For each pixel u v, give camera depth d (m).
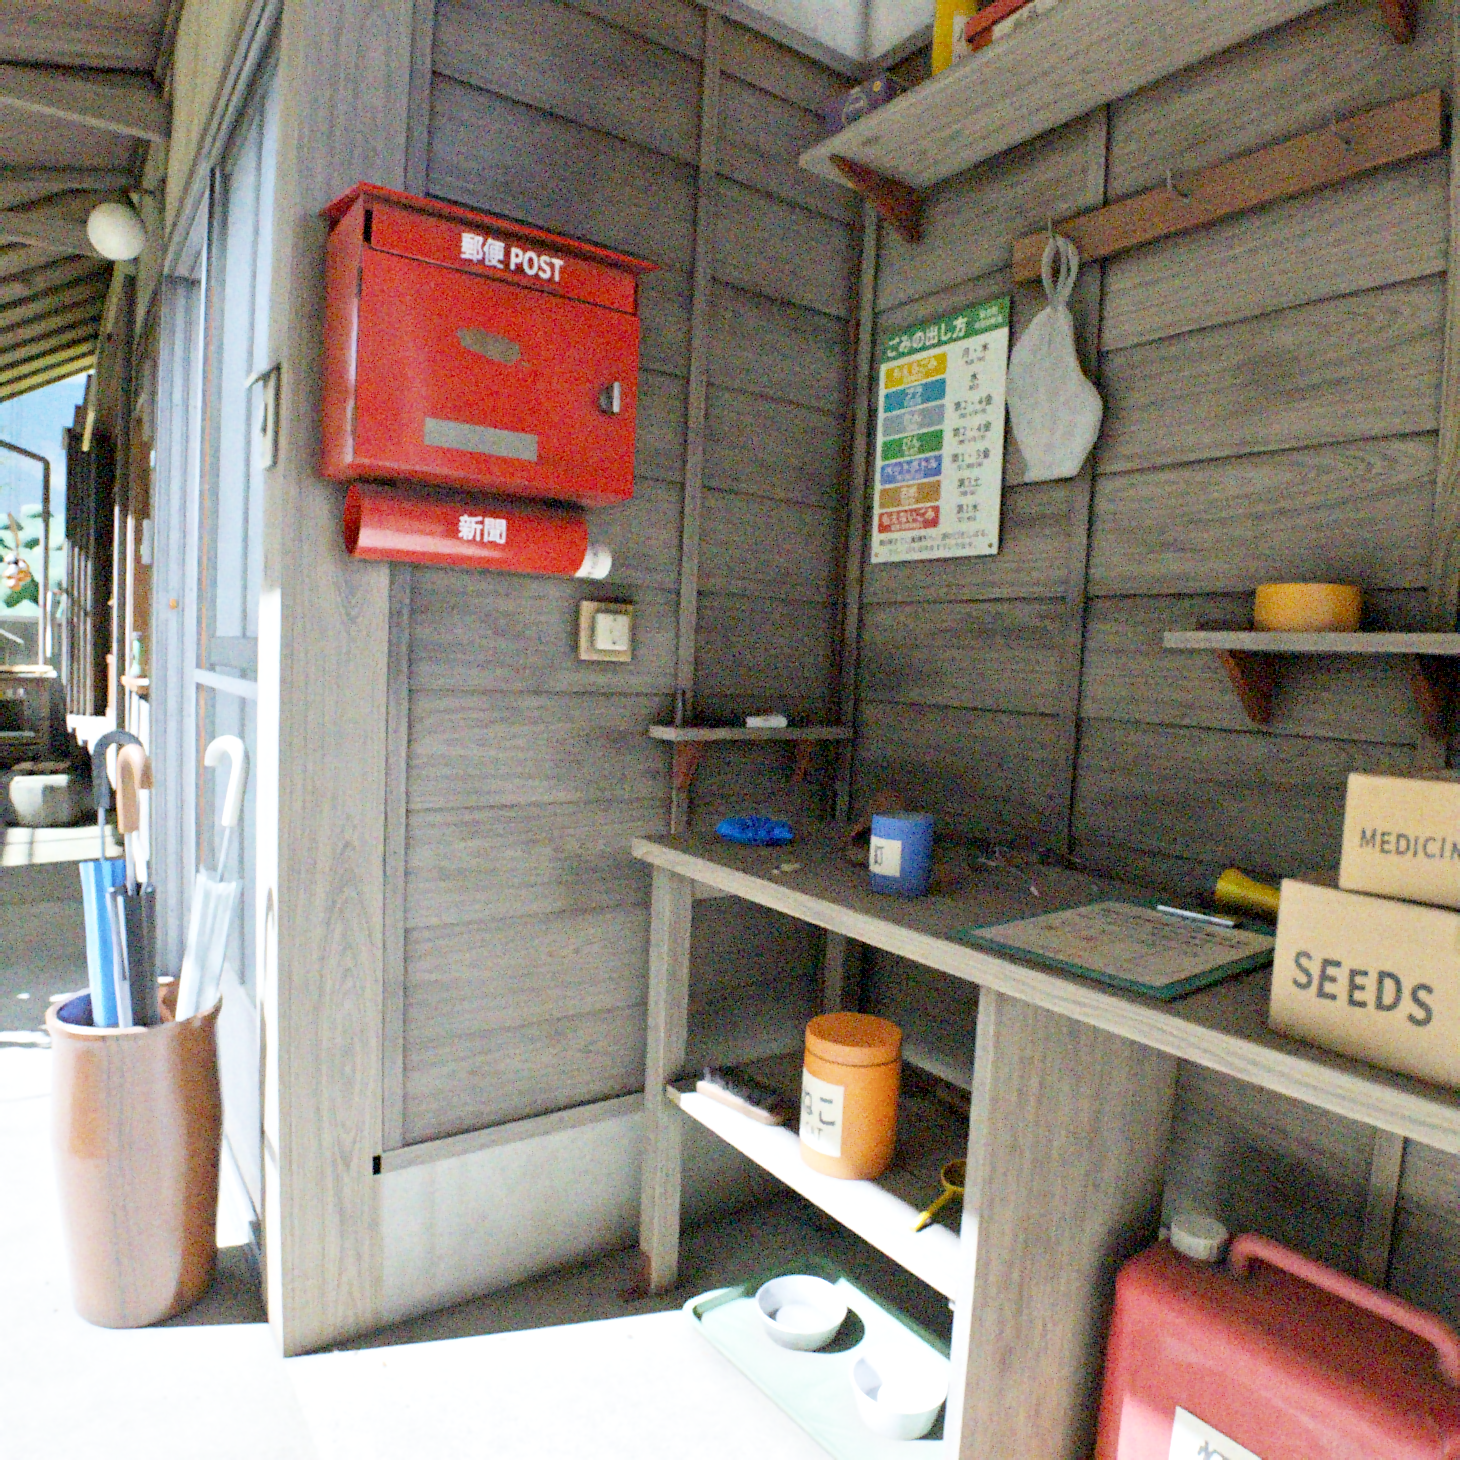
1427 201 1.001
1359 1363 0.895
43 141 3.087
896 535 1.641
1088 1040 1.055
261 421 1.252
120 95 2.476
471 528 1.256
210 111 1.878
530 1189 1.496
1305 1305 0.985
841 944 1.650
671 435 1.544
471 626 1.386
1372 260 1.046
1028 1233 1.025
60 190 4.105
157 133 2.534
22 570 6.302
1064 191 1.375
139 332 3.266
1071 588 1.365
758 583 1.659
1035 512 1.428
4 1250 1.478
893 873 1.154
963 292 1.535
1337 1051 0.698
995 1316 1.005
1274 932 1.027
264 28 1.472
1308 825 1.113
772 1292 1.458
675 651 1.579
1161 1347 1.014
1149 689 1.278
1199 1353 0.979
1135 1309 1.040
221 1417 1.183
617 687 1.522
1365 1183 1.054
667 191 1.506
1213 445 1.201
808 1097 1.231
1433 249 0.996
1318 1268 0.964
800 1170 1.222
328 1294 1.327
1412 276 1.013
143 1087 1.304
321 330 1.229
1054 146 1.391
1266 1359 0.923
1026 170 1.431
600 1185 1.567
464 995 1.421
